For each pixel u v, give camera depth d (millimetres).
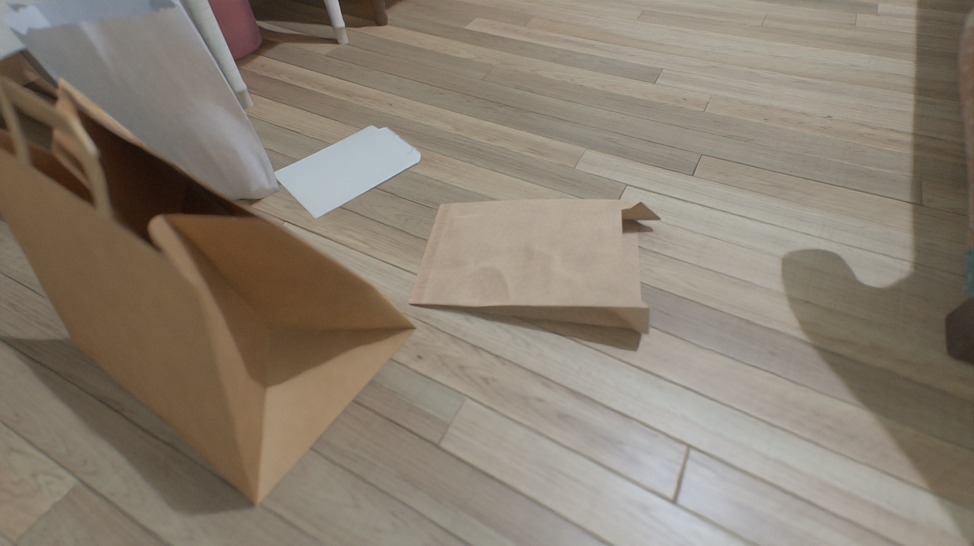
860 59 906
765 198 685
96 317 463
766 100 839
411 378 525
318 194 725
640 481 450
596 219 586
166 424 503
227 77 837
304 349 492
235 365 414
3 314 605
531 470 459
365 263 636
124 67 539
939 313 556
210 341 330
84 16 530
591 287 526
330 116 862
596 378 517
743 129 790
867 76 869
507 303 551
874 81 858
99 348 514
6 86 354
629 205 617
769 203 678
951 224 641
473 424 489
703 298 579
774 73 892
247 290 436
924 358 522
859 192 686
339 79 943
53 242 429
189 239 391
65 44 504
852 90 844
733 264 611
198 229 379
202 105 597
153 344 404
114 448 492
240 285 431
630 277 603
